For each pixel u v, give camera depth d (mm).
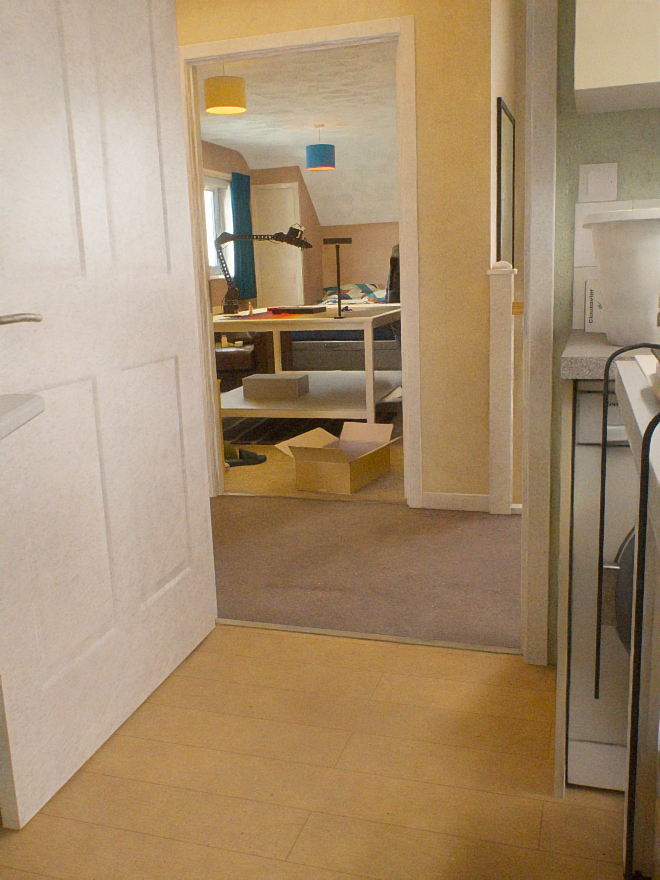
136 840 1597
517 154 4211
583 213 1973
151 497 2122
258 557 3158
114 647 1956
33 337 1636
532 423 2101
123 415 1976
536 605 2195
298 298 9465
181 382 2271
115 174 1924
